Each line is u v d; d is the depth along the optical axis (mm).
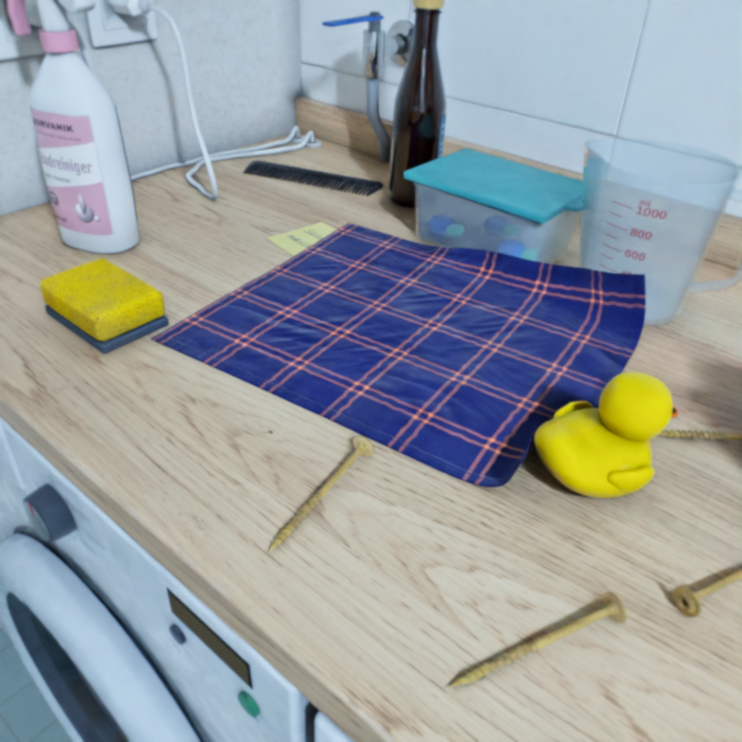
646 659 345
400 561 390
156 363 539
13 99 723
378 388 521
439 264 694
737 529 419
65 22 590
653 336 599
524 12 760
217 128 940
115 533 509
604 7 704
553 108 785
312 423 486
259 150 971
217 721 563
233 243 721
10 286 630
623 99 731
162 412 491
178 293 631
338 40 945
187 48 855
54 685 886
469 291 651
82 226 673
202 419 486
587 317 616
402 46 861
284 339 572
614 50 715
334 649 344
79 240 686
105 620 617
